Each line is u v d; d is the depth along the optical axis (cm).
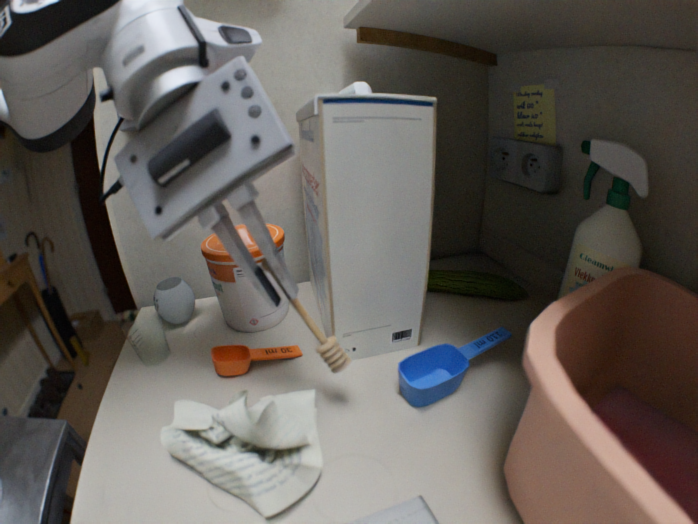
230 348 31.0
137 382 27.2
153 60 13.1
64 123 15.5
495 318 38.1
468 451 20.8
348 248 26.9
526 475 13.6
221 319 39.9
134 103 14.7
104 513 11.9
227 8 30.1
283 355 32.1
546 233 42.4
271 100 38.6
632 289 20.6
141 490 15.5
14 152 90.2
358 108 22.1
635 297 20.6
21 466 18.1
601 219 24.3
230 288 34.0
